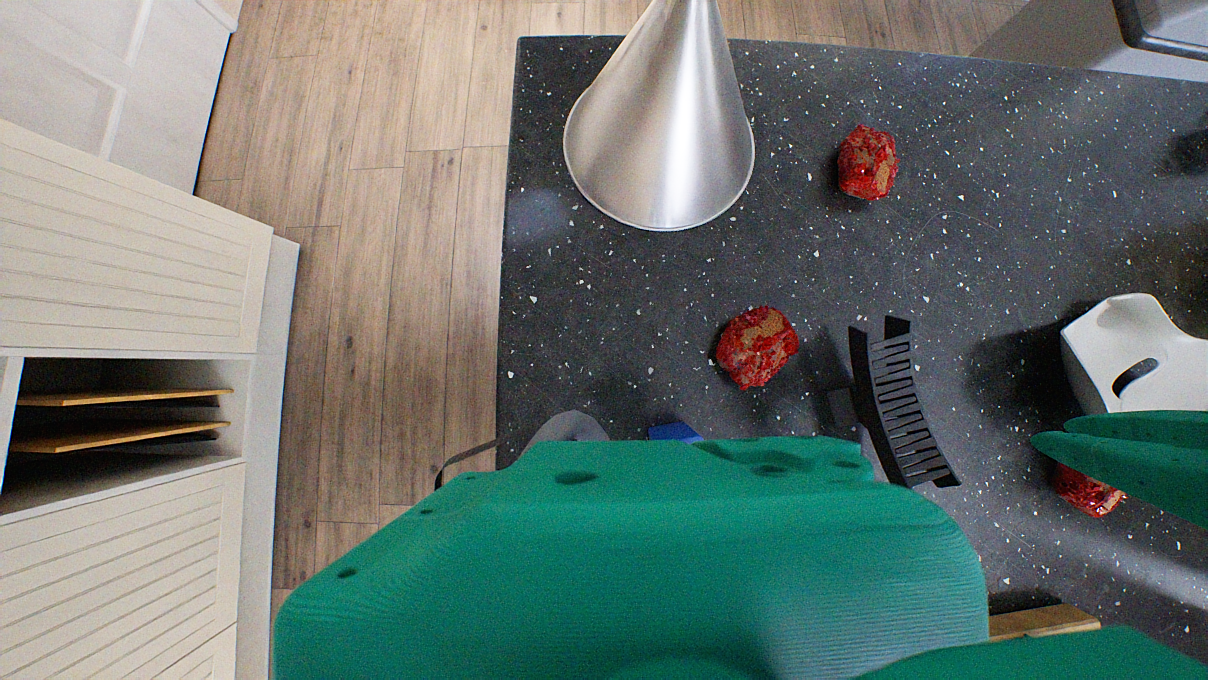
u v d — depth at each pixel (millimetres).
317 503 1039
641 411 210
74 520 569
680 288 220
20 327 514
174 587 715
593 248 223
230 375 918
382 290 1134
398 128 1214
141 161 1009
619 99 171
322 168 1189
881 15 1328
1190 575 201
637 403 211
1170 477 78
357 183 1183
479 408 1091
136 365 916
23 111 767
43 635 520
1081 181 238
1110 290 227
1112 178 240
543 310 217
